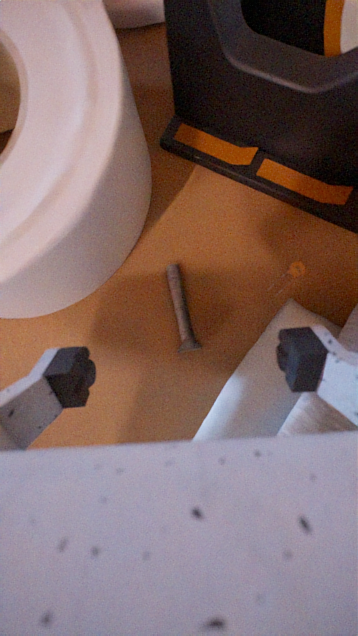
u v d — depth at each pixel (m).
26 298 0.105
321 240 0.127
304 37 0.111
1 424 0.072
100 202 0.090
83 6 0.091
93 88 0.088
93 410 0.132
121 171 0.095
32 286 0.098
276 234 0.130
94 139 0.086
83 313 0.137
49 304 0.122
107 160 0.085
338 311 0.124
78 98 0.088
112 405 0.131
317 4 0.100
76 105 0.088
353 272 0.125
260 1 0.108
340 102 0.092
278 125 0.112
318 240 0.128
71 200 0.085
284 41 0.116
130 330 0.133
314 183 0.124
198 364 0.128
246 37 0.097
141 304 0.134
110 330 0.135
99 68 0.088
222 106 0.117
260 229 0.131
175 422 0.127
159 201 0.138
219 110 0.120
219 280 0.131
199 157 0.132
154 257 0.136
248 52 0.097
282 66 0.095
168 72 0.144
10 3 0.094
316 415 0.100
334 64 0.091
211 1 0.084
